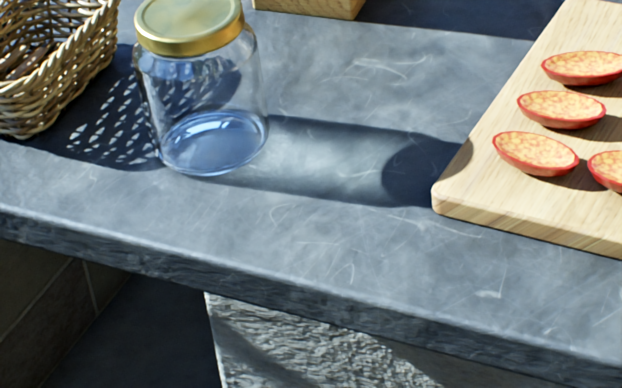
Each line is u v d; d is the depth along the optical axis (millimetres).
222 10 1237
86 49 1370
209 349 2216
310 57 1406
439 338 1142
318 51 1412
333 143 1303
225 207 1252
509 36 1400
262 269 1190
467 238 1192
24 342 2128
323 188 1258
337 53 1407
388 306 1147
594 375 1094
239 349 1591
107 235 1244
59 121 1369
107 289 2298
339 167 1277
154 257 1233
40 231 1278
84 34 1349
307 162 1287
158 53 1222
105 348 2240
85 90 1402
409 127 1310
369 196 1244
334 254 1194
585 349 1089
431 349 1154
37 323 2148
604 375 1090
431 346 1151
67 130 1357
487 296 1140
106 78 1414
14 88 1296
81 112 1376
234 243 1216
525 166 1198
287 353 1560
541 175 1200
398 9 1453
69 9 1442
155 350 2226
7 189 1300
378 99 1345
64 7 1445
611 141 1234
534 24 1410
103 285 2285
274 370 1586
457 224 1206
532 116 1248
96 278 2264
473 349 1133
